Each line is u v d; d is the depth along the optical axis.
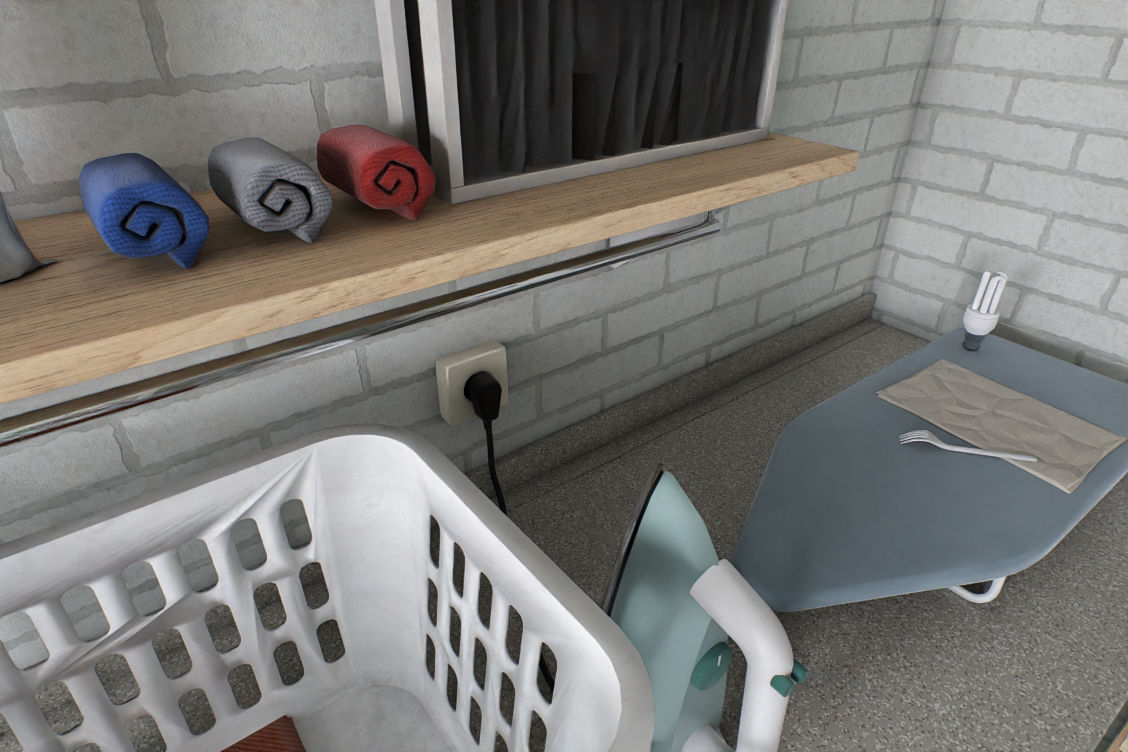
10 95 0.459
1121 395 0.929
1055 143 1.032
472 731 0.626
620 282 0.898
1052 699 0.655
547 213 0.504
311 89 0.572
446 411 0.786
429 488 0.544
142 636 0.524
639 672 0.383
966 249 1.180
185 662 0.686
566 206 0.519
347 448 0.576
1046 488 0.768
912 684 0.668
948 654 0.697
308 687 0.629
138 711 0.539
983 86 1.084
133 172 0.393
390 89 0.542
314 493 0.576
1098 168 1.000
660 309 0.971
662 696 0.538
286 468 0.554
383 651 0.652
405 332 0.727
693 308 1.017
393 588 0.624
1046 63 1.010
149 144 0.519
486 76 0.507
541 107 0.544
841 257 1.221
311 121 0.582
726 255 1.013
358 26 0.574
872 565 0.671
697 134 0.665
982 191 1.132
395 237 0.459
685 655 0.520
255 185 0.411
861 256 1.264
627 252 0.624
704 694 0.564
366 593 0.629
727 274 1.034
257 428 0.669
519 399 0.873
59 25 0.460
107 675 0.662
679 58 0.620
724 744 0.580
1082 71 0.980
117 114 0.499
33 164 0.482
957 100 1.119
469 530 0.502
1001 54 1.051
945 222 1.194
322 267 0.414
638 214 0.524
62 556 0.474
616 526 0.853
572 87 0.568
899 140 1.177
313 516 0.582
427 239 0.456
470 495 0.509
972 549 0.689
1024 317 1.141
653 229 0.784
